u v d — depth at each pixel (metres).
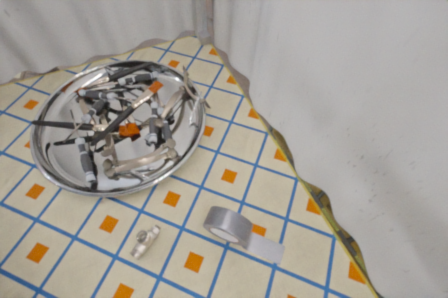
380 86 0.277
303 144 0.475
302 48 0.387
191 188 0.501
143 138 0.545
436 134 0.253
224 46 0.702
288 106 0.494
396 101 0.279
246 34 0.565
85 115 0.536
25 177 0.515
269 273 0.420
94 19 0.625
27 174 0.519
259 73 0.522
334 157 0.406
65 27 0.614
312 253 0.436
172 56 0.709
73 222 0.466
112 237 0.452
